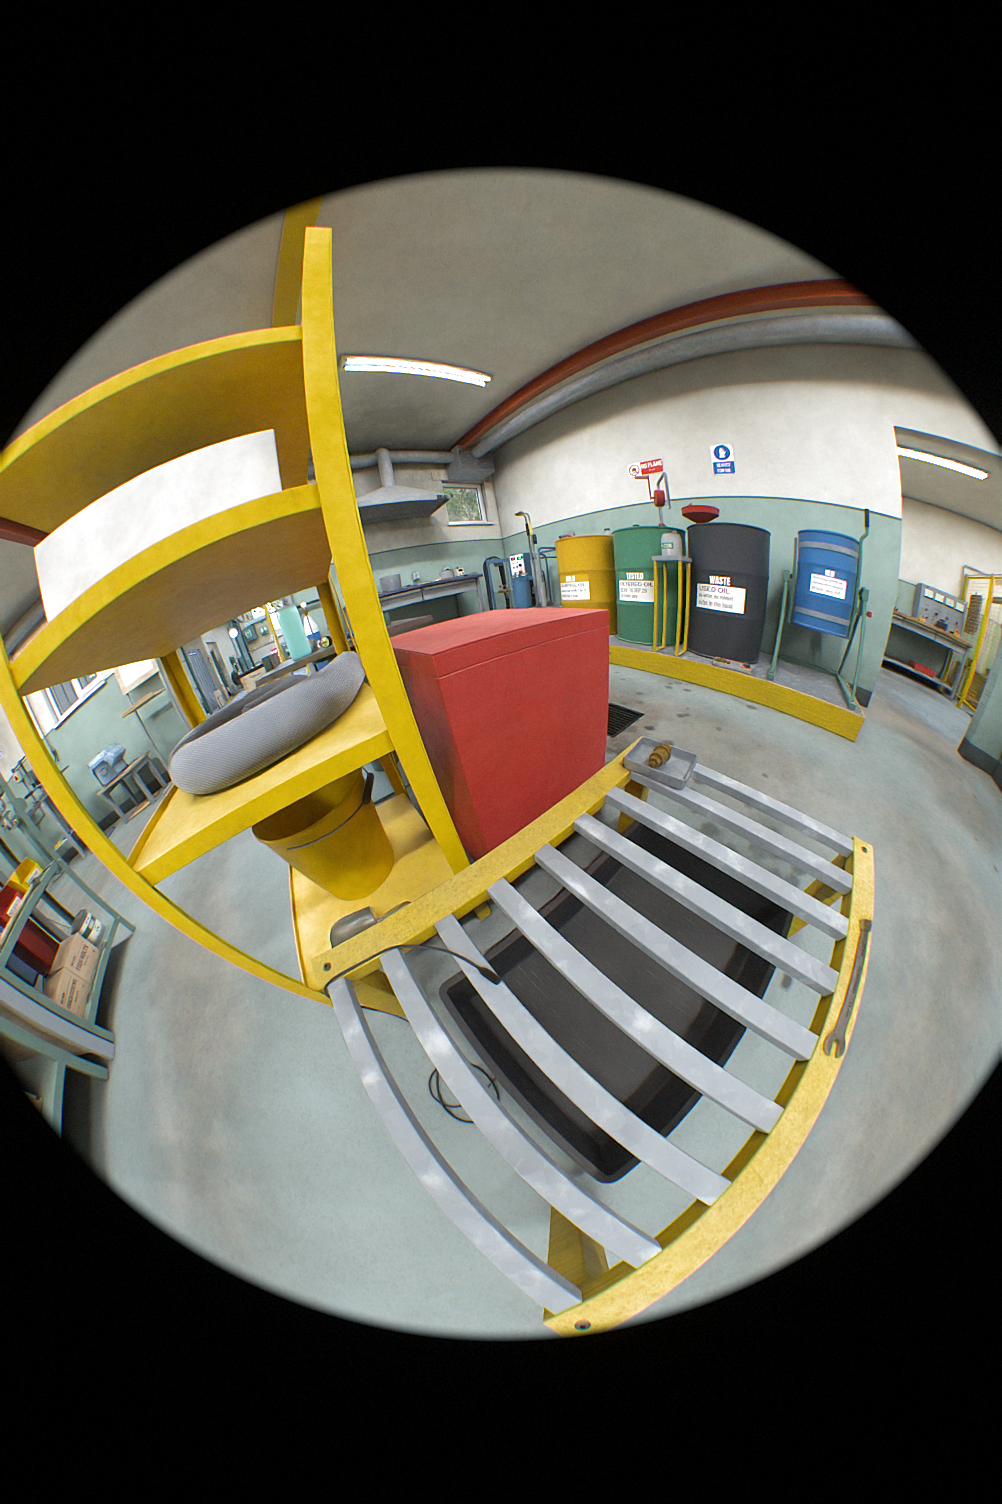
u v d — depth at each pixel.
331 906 0.539
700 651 1.505
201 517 0.111
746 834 0.332
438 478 2.331
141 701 1.153
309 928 0.485
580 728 0.585
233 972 0.420
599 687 0.575
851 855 0.215
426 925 0.312
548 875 0.663
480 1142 0.181
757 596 1.083
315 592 2.215
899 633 1.204
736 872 0.286
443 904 0.337
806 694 0.921
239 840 0.899
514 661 0.412
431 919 0.319
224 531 0.120
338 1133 0.158
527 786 0.546
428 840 0.694
